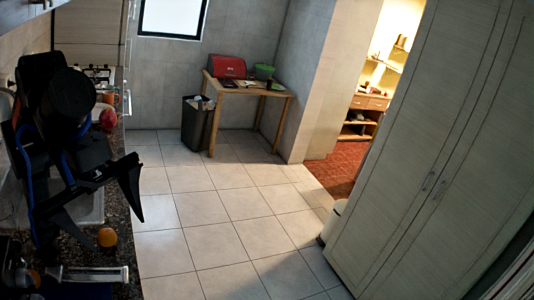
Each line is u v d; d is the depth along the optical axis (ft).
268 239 7.154
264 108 12.091
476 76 3.488
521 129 2.931
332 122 10.776
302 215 8.286
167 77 9.800
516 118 2.990
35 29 4.614
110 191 3.145
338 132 11.209
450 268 3.828
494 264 4.179
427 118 4.295
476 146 3.550
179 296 5.156
